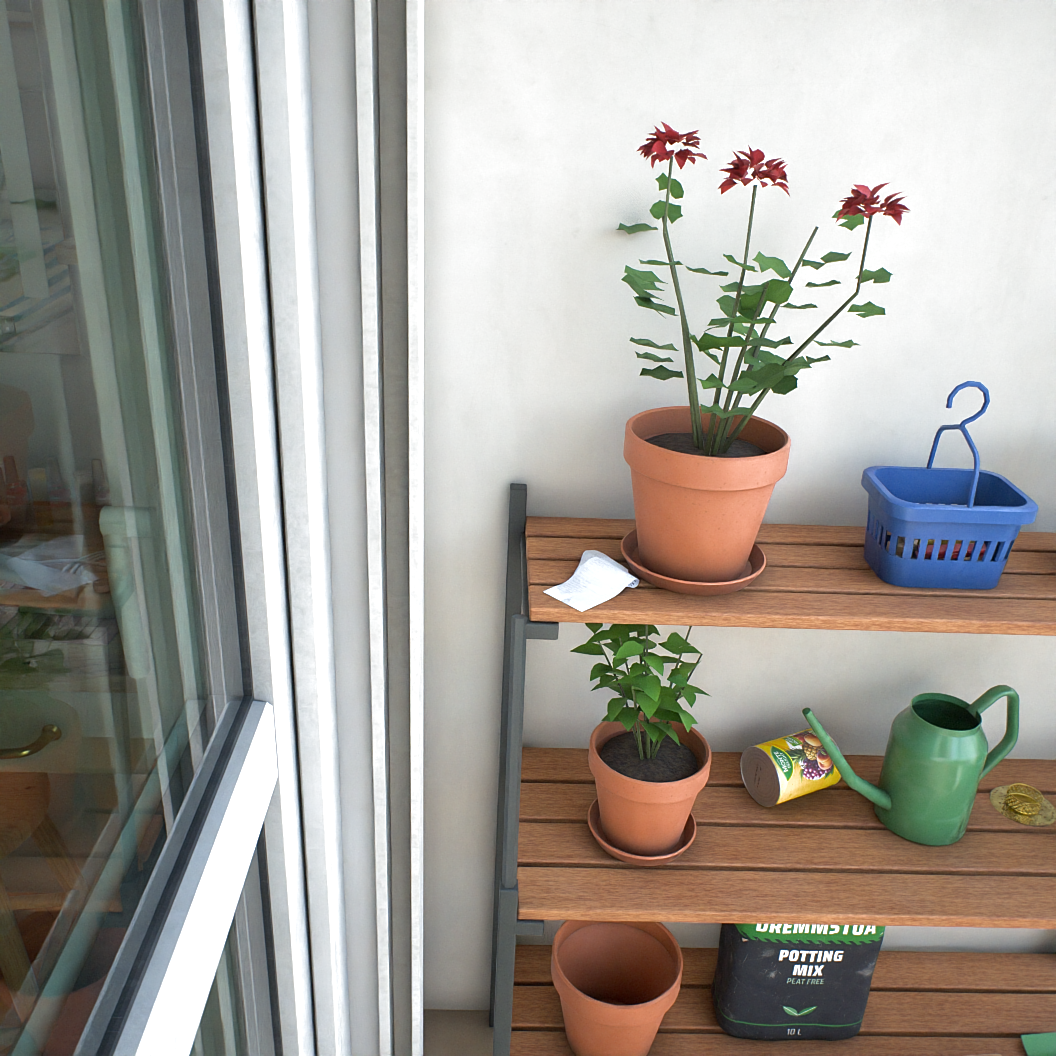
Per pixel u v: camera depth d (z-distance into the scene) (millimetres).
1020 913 1129
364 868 957
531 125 1059
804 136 1068
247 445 653
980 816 1277
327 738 831
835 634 1323
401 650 879
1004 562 1085
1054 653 1341
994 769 1366
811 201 1096
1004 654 1340
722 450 1053
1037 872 1193
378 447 767
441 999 1588
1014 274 1132
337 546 816
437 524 1248
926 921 1121
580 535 1183
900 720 1221
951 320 1153
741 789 1305
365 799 923
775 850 1205
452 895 1499
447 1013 1591
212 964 586
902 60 1039
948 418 1202
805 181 1087
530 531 1185
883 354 1168
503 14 1016
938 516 1043
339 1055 965
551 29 1022
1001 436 1212
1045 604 1071
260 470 662
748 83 1046
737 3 1015
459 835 1452
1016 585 1109
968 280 1134
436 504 1237
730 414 968
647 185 1086
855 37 1030
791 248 1116
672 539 1042
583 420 1195
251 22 601
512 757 1053
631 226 1098
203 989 568
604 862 1176
